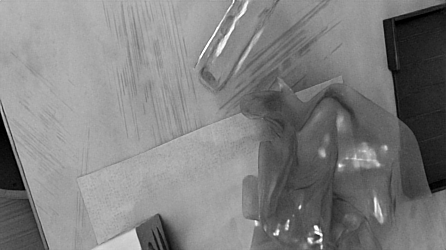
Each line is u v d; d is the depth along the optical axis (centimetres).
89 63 28.7
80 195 29.9
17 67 28.3
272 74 30.0
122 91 29.2
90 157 29.6
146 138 29.8
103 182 29.8
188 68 29.4
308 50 30.0
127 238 22.4
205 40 29.2
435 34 30.4
